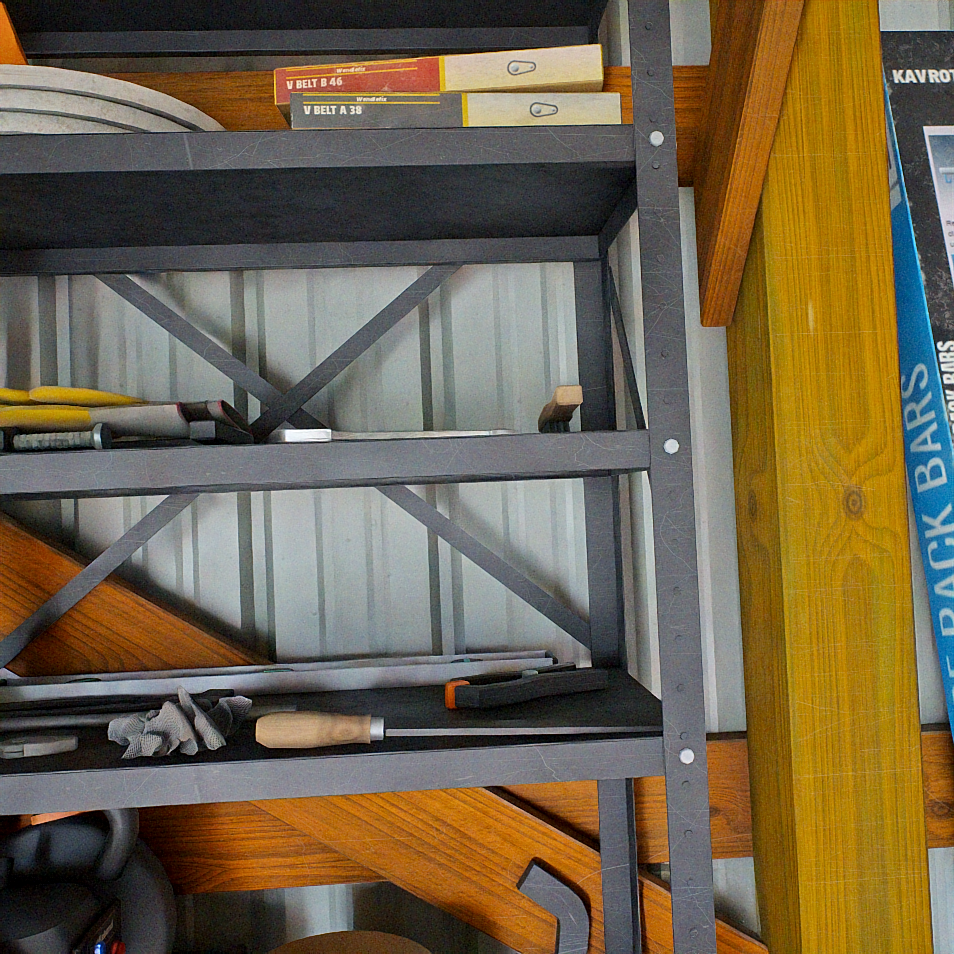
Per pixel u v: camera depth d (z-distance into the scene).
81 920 0.766
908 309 0.937
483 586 1.057
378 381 1.061
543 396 1.070
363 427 1.057
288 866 0.996
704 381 1.081
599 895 0.976
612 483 0.975
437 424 1.080
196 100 1.021
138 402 0.769
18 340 1.037
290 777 0.665
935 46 0.981
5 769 0.666
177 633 0.960
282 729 0.676
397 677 0.906
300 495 1.049
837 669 0.897
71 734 0.766
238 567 1.042
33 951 0.711
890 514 0.906
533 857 0.973
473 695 0.787
